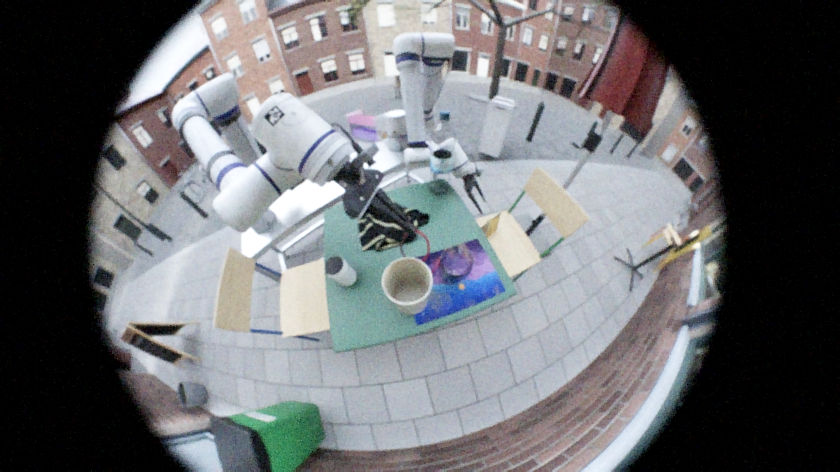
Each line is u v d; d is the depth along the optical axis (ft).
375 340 1.350
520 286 3.767
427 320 1.423
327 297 1.586
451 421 2.269
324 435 2.027
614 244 3.981
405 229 1.152
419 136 2.207
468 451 1.503
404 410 2.493
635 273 3.153
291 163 0.695
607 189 5.817
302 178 1.091
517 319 3.340
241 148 1.523
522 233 2.856
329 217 2.180
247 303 1.715
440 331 3.417
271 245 2.686
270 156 0.726
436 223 1.996
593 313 2.957
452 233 1.906
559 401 1.757
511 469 0.776
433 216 2.057
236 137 1.334
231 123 1.130
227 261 1.600
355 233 1.998
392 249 1.845
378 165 3.524
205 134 0.620
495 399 2.417
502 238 2.831
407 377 2.910
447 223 1.987
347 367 3.049
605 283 3.315
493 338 3.192
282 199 3.247
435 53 1.469
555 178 6.140
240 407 2.033
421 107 1.973
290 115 0.553
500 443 1.436
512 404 2.268
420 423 2.300
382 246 1.866
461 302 1.485
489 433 1.836
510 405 2.265
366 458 1.633
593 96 0.989
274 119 0.524
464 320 3.498
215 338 3.096
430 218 2.043
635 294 2.768
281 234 2.712
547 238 4.446
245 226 0.793
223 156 0.686
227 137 1.248
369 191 0.930
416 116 2.019
